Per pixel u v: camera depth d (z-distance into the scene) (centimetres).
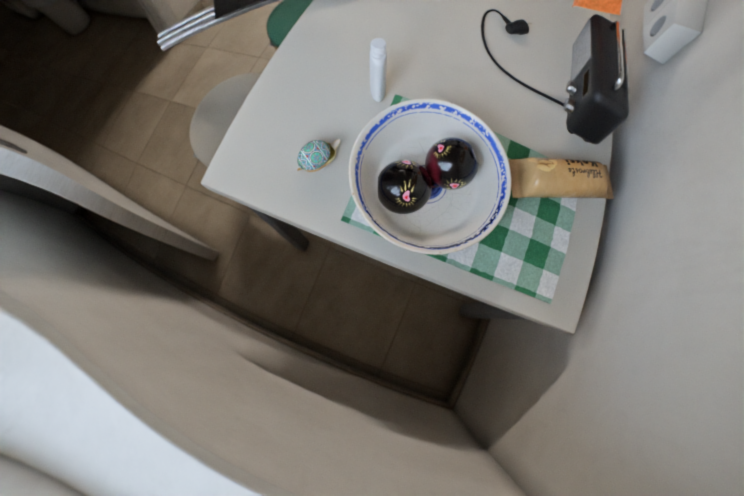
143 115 148.3
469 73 65.2
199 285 132.2
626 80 48.1
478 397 98.6
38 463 25.5
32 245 57.5
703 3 42.9
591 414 43.1
